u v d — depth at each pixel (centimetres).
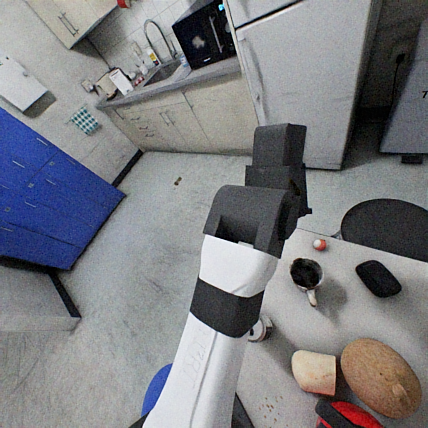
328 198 135.7
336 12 72.8
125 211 246.5
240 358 15.8
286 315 50.0
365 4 67.8
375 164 133.6
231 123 161.9
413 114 105.5
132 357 137.8
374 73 130.6
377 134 145.2
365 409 36.5
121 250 208.0
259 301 16.5
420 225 69.1
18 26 183.0
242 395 45.5
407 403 30.0
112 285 185.7
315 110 109.4
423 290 41.4
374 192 124.2
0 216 171.2
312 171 153.4
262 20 85.7
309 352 41.2
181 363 14.7
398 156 129.5
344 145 120.3
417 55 86.6
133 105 209.3
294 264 49.1
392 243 69.9
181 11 153.6
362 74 104.5
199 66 142.5
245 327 14.3
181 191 216.2
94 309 179.4
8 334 218.3
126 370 134.7
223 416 14.2
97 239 240.9
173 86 151.7
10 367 188.3
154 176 261.0
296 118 119.5
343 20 73.7
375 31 109.2
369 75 132.8
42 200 192.3
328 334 44.4
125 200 261.4
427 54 84.4
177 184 226.8
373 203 80.0
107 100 226.4
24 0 182.4
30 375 171.5
